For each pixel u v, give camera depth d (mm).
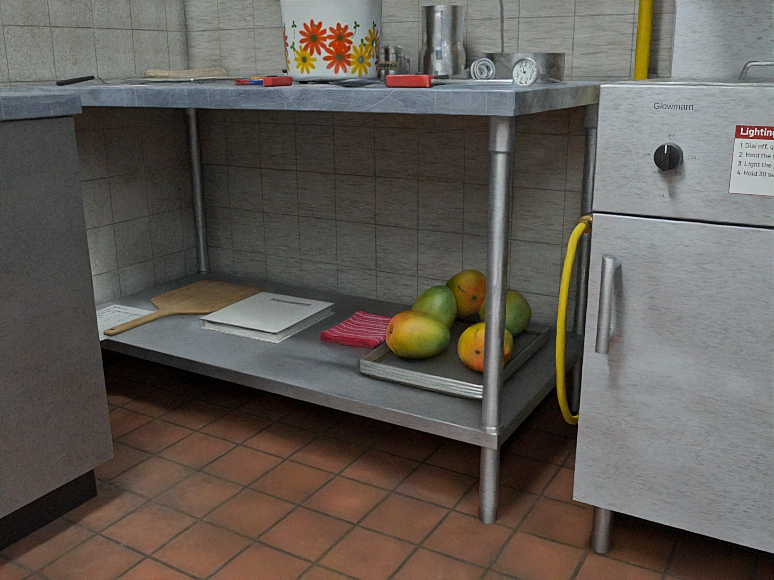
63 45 2208
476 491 1739
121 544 1551
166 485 1773
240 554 1519
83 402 1561
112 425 2073
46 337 1463
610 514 1487
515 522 1619
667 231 1244
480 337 1716
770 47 1626
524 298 1994
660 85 1196
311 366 1896
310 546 1543
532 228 2148
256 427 2058
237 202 2683
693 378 1281
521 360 1838
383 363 1840
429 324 1802
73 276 1499
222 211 2730
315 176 2485
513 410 1645
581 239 2001
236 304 2289
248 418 2111
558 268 2138
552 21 1977
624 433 1369
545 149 2072
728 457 1283
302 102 1534
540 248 2151
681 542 1541
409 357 1838
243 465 1861
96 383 1584
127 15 2391
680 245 1239
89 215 2373
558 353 1539
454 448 1937
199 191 2664
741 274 1201
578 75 1978
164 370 2449
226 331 2142
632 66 1904
